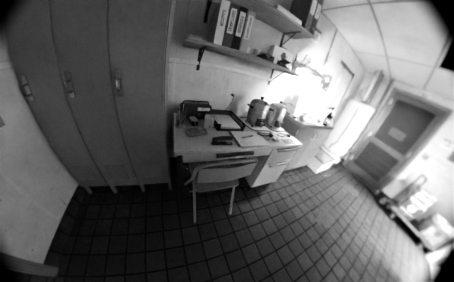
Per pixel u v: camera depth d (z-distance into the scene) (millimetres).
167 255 707
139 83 573
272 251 848
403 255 613
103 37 375
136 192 1078
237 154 840
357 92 1996
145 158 865
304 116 1181
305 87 1454
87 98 494
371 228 1017
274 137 1022
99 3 282
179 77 953
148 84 594
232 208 1179
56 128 481
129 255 624
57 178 567
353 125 1832
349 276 597
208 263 721
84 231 619
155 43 487
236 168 666
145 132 750
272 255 818
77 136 571
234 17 597
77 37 320
